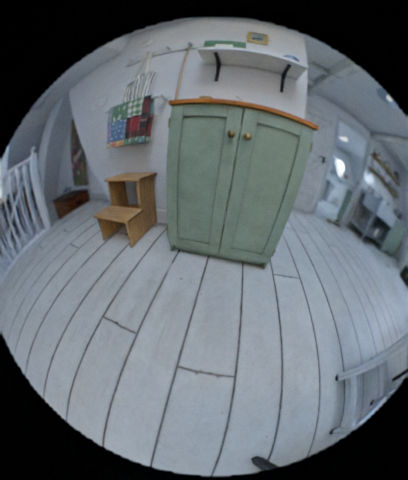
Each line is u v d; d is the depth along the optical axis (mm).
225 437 146
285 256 1017
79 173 1284
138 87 436
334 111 891
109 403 165
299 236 1328
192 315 580
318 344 468
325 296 722
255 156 495
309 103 1008
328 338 485
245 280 787
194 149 512
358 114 648
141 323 501
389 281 876
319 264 990
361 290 764
